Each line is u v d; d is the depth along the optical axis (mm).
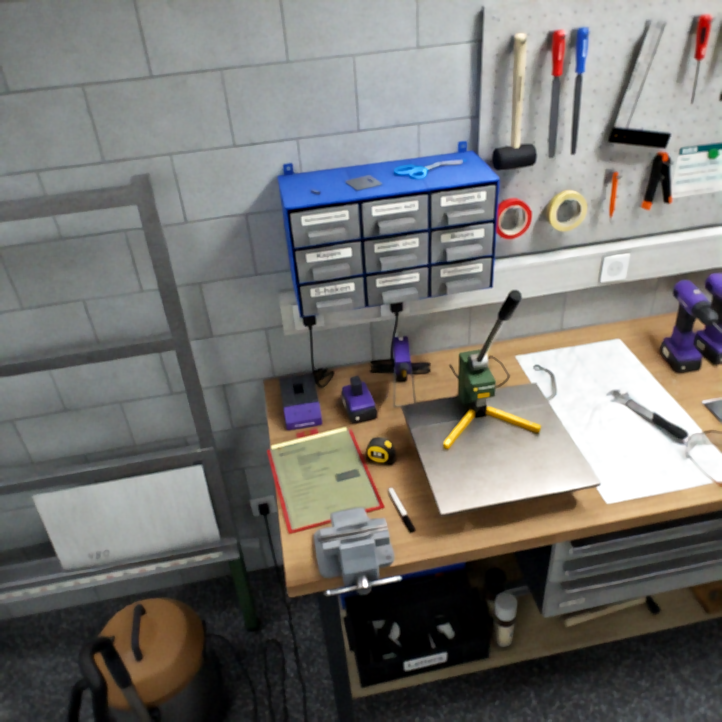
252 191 1733
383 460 1742
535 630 2141
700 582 1917
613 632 2120
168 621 1939
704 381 1946
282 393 1916
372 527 1438
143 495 2005
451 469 1613
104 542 2065
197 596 2509
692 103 1741
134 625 1865
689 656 2217
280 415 1936
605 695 2133
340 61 1593
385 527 1440
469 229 1677
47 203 1529
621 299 2168
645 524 1599
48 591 2090
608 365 2029
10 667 2327
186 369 1816
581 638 2110
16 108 1519
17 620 2473
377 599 2171
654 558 1739
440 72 1652
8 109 1517
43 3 1415
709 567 1815
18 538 2262
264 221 1786
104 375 1963
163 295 1695
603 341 2128
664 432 1788
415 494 1668
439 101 1692
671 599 2199
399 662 1988
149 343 1755
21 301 1784
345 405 1913
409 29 1582
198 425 1916
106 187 1657
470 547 1533
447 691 2172
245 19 1504
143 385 2008
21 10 1414
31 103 1519
